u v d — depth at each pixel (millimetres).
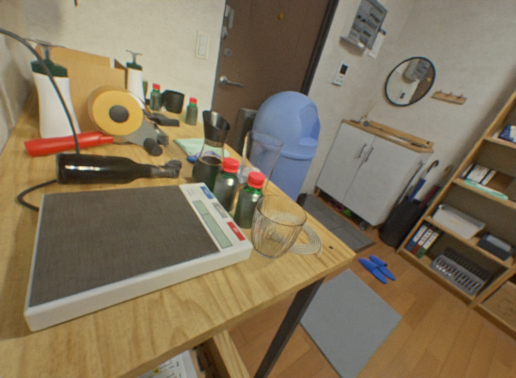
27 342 200
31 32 868
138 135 583
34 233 296
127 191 370
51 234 262
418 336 1348
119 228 297
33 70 434
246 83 1555
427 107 2004
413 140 2103
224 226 363
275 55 1569
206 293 288
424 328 1412
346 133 2278
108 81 561
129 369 203
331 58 1794
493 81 1670
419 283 1789
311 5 1527
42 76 437
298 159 1340
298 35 1589
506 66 1612
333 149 2417
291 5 1449
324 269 386
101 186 419
